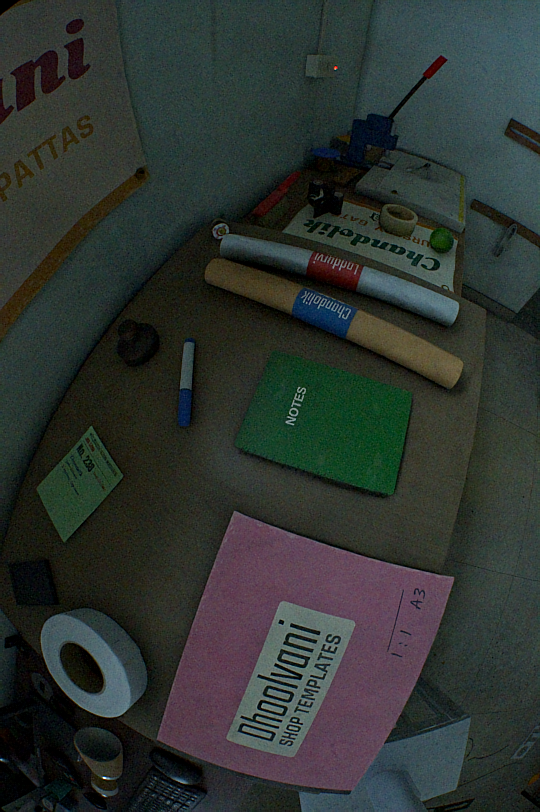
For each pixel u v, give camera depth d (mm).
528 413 1430
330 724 219
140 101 209
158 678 233
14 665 213
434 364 390
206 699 219
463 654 928
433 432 396
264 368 411
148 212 390
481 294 1621
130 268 424
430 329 467
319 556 307
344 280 451
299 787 161
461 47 410
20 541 265
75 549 283
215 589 281
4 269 179
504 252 1293
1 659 181
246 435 360
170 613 275
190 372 384
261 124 500
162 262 500
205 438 365
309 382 394
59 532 280
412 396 414
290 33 290
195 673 234
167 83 218
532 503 1229
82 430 349
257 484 350
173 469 346
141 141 273
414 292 437
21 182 137
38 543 272
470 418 410
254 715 217
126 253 396
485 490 1242
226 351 416
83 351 397
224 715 212
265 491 348
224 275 423
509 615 1001
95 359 394
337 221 693
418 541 338
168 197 412
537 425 1407
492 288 1548
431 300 436
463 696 829
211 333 427
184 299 450
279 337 433
